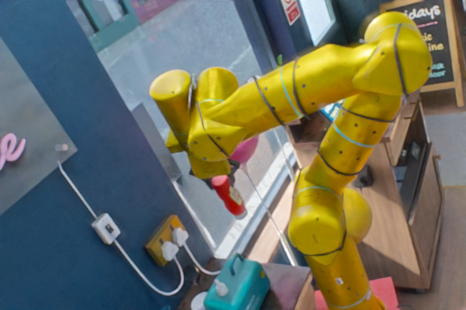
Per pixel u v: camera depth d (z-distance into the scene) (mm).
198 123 855
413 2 3221
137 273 1317
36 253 1063
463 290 2073
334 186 962
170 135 1059
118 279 1259
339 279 990
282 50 2284
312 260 981
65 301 1119
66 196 1137
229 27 2003
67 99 1155
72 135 1161
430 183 2248
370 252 2097
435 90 3698
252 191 2086
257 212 2112
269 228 2039
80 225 1166
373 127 843
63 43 1154
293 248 2119
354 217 1507
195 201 1746
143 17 1569
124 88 1480
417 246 1936
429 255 2144
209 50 1873
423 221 2080
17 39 1053
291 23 2223
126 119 1314
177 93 924
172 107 943
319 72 753
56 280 1102
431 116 3392
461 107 3336
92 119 1215
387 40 705
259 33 2216
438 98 3574
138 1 1553
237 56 2044
